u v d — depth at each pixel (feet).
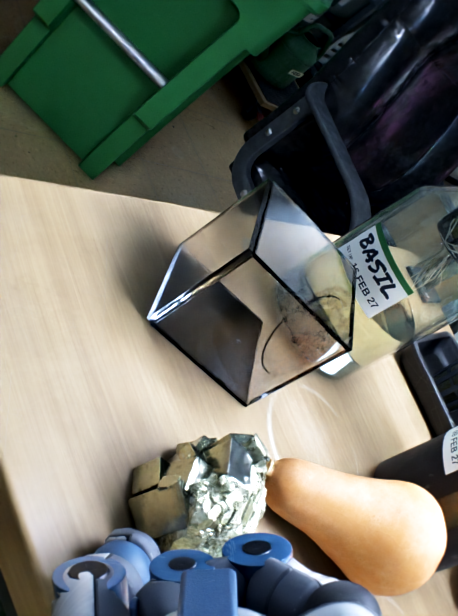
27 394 0.939
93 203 1.266
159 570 0.676
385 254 1.391
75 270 1.141
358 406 1.638
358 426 1.591
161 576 0.664
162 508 0.930
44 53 5.348
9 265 1.033
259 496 0.987
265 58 8.805
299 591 0.629
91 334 1.095
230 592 0.523
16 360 0.954
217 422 1.220
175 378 1.195
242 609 0.577
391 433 1.700
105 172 6.027
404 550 1.131
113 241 1.255
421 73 4.255
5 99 5.463
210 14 4.905
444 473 1.354
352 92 4.005
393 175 4.957
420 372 1.889
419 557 1.133
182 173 7.024
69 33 5.207
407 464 1.447
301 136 4.226
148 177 6.509
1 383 0.914
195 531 0.905
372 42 3.895
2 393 0.907
